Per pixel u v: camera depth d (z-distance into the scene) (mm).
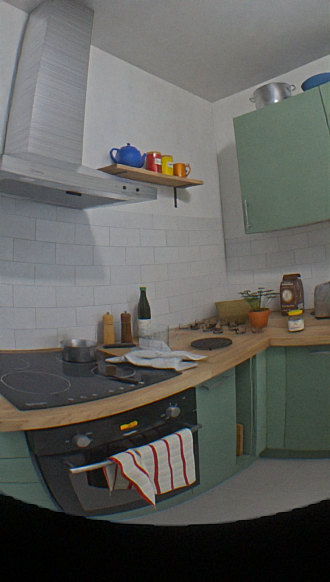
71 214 1420
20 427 365
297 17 1815
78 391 615
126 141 1875
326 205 1510
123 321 1236
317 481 368
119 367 861
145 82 2197
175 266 1732
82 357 893
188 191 2091
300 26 1886
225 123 2546
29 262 1164
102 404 552
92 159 1652
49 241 1277
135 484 313
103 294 1334
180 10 1736
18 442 341
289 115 1857
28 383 607
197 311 1685
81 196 1157
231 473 628
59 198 1213
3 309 974
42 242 1251
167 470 420
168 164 1880
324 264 1634
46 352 941
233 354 978
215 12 1760
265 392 994
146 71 2241
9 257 1111
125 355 918
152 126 2085
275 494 349
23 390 549
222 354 994
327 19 1835
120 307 1359
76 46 1518
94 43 1945
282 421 854
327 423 722
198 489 448
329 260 1626
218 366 869
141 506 264
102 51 2008
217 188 2330
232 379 921
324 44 2056
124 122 1922
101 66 1955
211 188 2279
